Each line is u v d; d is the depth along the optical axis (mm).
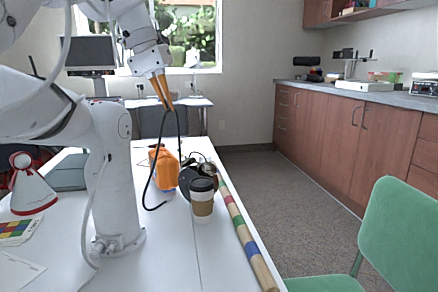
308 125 2390
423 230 554
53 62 2629
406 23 1951
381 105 1531
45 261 518
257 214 1960
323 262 1477
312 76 2384
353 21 2444
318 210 1999
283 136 2959
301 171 2713
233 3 2732
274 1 2792
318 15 2581
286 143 2891
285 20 2875
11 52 2538
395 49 2064
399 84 1777
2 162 1511
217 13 2815
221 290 449
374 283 1329
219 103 3058
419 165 1313
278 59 3004
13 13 217
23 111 296
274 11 2825
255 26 2844
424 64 1834
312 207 2042
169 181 767
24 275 481
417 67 1888
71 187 808
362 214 1842
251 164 2921
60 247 558
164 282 467
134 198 550
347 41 2618
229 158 3112
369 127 1638
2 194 2299
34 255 535
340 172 1963
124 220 529
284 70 3057
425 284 540
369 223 718
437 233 524
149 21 574
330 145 2069
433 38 1757
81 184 828
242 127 3202
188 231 610
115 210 512
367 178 1684
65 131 370
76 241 577
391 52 2103
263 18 2830
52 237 591
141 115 1900
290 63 3042
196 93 2871
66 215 678
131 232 550
